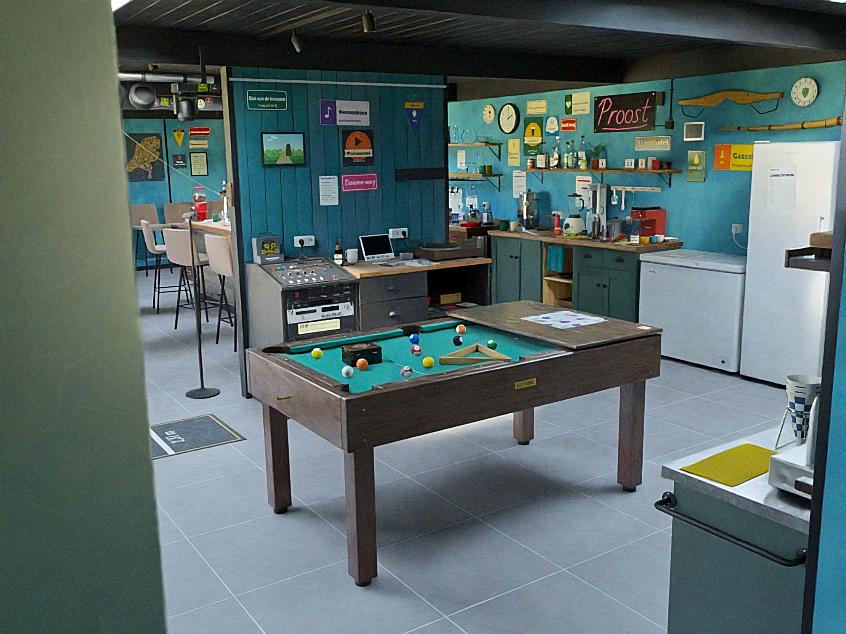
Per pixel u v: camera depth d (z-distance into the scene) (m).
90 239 0.465
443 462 4.499
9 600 0.471
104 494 0.492
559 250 7.556
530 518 3.793
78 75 0.448
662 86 7.009
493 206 9.163
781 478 1.881
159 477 4.367
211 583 3.271
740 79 6.375
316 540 3.618
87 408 0.478
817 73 5.853
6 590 0.469
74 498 0.482
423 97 6.164
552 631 2.899
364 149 5.944
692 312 6.278
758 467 2.043
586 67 7.050
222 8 4.384
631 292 6.854
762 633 1.886
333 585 3.237
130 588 0.510
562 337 3.756
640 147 7.287
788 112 6.075
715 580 1.981
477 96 9.078
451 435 4.925
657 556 3.417
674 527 2.069
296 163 5.650
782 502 1.846
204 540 3.639
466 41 5.878
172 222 12.314
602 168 7.502
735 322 5.969
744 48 6.258
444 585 3.221
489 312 4.373
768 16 4.635
